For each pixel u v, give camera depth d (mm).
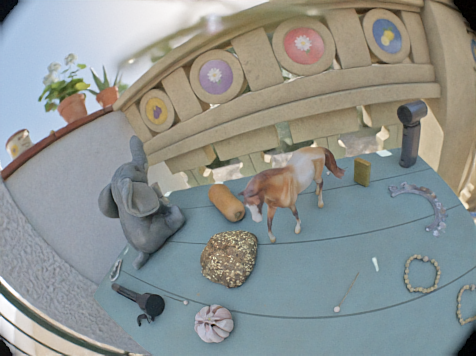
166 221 374
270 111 389
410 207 178
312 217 278
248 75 373
